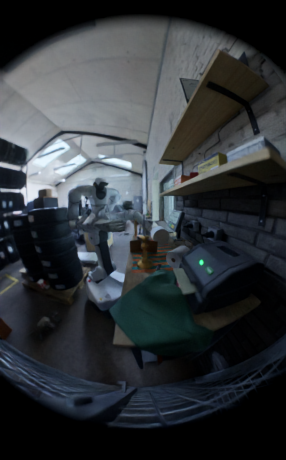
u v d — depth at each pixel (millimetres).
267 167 92
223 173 186
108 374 273
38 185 5243
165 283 326
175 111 664
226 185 300
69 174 7057
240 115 164
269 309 111
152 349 131
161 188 1817
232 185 283
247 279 162
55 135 2922
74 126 2652
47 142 2959
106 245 954
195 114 256
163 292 265
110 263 999
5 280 826
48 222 874
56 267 960
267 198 176
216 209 451
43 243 859
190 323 164
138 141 3245
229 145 279
